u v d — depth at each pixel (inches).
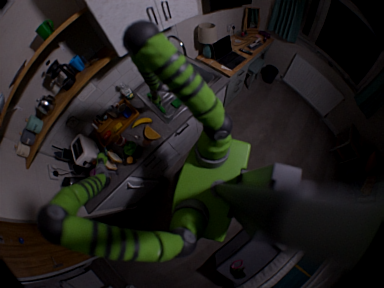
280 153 58.85
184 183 24.07
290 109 65.90
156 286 41.35
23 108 16.32
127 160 31.93
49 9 7.86
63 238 5.39
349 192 33.17
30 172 18.79
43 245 20.66
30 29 7.32
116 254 7.73
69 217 7.18
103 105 38.44
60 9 10.09
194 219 17.08
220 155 21.30
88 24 18.27
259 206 3.56
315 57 38.53
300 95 65.56
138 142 35.82
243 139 65.71
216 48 45.38
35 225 24.51
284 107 67.18
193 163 25.16
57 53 17.32
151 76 19.16
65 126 31.09
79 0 9.76
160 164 48.37
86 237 6.86
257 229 3.27
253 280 25.60
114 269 47.41
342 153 40.44
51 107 19.96
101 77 31.45
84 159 29.60
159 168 50.80
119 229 10.02
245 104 72.60
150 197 63.33
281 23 40.11
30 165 19.98
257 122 67.43
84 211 29.81
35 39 10.16
